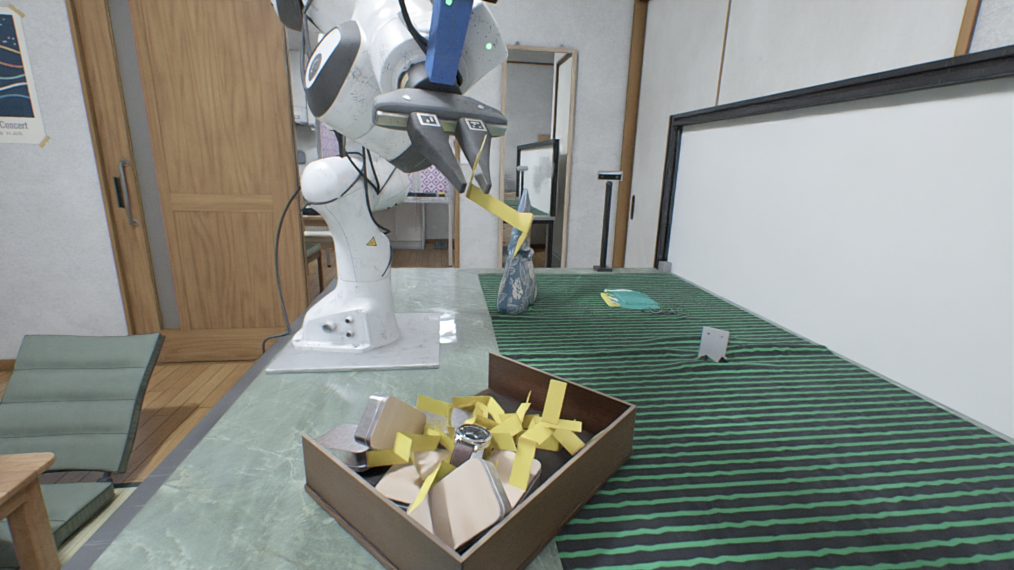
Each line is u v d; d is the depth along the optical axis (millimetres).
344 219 873
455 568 376
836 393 833
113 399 1650
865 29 1141
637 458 632
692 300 1395
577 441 602
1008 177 709
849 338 991
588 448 522
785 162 1174
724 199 1432
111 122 2240
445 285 1493
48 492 1442
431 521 440
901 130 875
